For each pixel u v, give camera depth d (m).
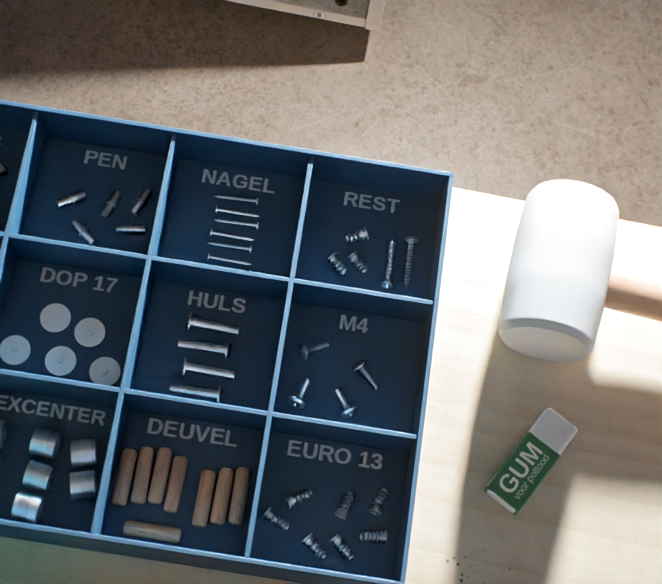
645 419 0.760
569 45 1.753
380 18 1.629
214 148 0.774
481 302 0.778
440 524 0.731
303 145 1.676
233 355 0.752
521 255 0.745
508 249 0.791
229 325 0.753
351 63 1.721
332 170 0.779
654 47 1.761
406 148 1.684
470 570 0.724
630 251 0.796
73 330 0.751
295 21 1.737
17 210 0.748
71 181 0.782
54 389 0.721
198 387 0.739
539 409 0.758
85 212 0.776
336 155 0.764
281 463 0.733
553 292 0.725
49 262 0.762
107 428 0.733
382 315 0.765
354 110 1.698
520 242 0.752
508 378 0.763
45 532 0.680
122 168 0.787
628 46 1.759
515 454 0.736
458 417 0.753
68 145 0.790
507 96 1.720
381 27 1.743
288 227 0.782
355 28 1.739
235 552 0.714
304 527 0.721
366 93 1.707
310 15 1.654
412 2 1.759
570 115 1.717
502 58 1.739
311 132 1.683
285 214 0.784
